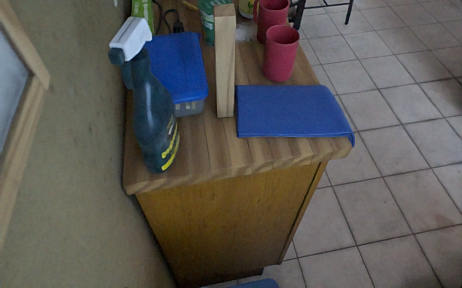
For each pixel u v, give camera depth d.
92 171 0.423
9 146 0.219
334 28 2.406
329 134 0.619
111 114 0.560
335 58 2.180
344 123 0.624
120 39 0.369
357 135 1.754
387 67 2.116
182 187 0.628
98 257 0.404
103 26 0.583
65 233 0.319
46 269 0.274
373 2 2.640
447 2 2.632
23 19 0.289
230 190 0.676
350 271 1.306
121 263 0.504
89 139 0.427
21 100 0.246
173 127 0.552
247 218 0.814
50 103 0.322
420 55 2.194
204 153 0.599
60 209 0.315
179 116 0.658
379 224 1.432
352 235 1.403
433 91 1.969
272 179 0.674
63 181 0.330
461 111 1.862
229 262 1.084
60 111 0.344
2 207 0.200
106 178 0.482
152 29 0.764
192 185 0.629
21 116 0.237
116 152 0.561
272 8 0.805
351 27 2.413
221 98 0.610
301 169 0.664
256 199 0.736
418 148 1.696
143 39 0.411
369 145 1.711
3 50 0.234
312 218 1.452
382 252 1.354
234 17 0.477
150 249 0.767
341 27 2.414
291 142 0.614
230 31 0.495
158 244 0.899
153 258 0.792
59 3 0.381
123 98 0.677
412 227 1.422
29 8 0.303
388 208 1.481
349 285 1.273
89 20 0.498
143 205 0.654
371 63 2.143
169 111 0.513
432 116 1.839
